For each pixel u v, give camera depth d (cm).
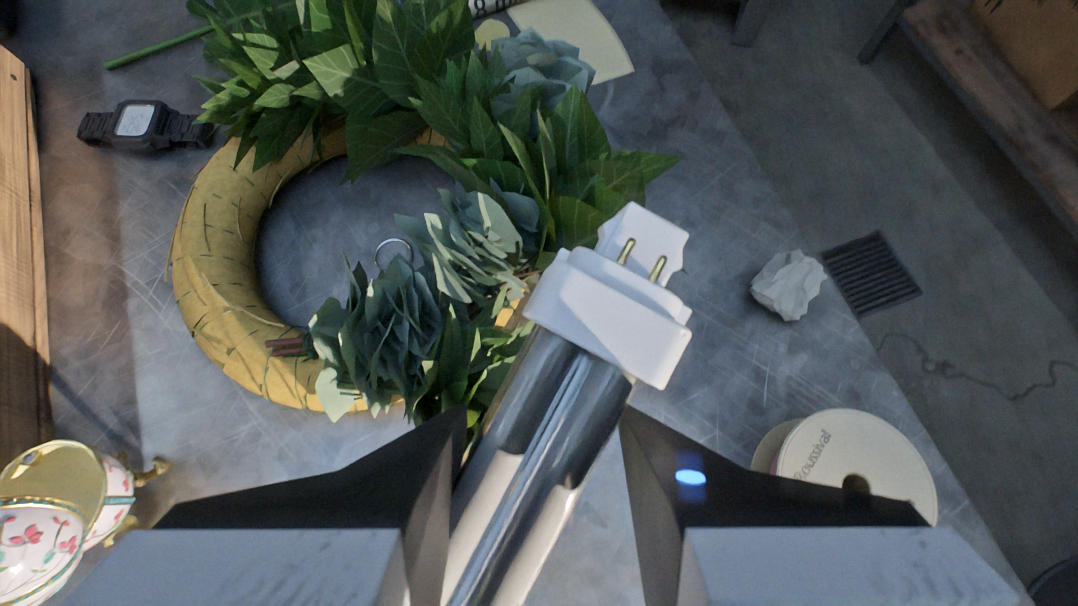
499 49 33.6
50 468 30.2
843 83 158.7
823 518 7.8
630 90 45.4
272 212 41.3
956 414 123.6
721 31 166.3
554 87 33.7
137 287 39.1
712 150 43.1
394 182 42.2
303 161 40.4
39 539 22.9
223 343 32.7
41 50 47.4
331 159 43.0
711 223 40.7
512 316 38.1
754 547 6.9
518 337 29.8
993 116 129.1
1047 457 120.1
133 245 40.3
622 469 34.3
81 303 38.7
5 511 22.6
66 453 30.1
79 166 42.9
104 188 42.2
